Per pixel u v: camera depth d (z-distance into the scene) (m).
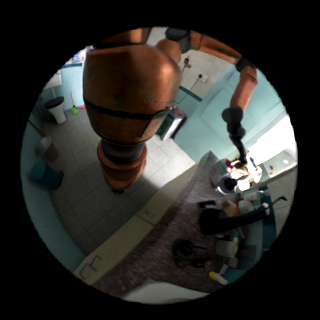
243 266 0.103
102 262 0.166
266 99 0.353
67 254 0.218
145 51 0.080
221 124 0.949
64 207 0.499
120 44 0.057
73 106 1.018
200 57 0.572
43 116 0.579
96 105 0.167
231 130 0.234
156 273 0.094
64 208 0.495
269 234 0.113
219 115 0.897
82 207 0.599
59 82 0.458
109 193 0.794
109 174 0.585
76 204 0.581
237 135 0.212
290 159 1.105
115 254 0.190
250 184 2.923
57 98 0.563
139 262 0.101
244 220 0.104
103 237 0.549
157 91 0.171
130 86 0.138
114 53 0.066
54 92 0.516
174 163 1.377
